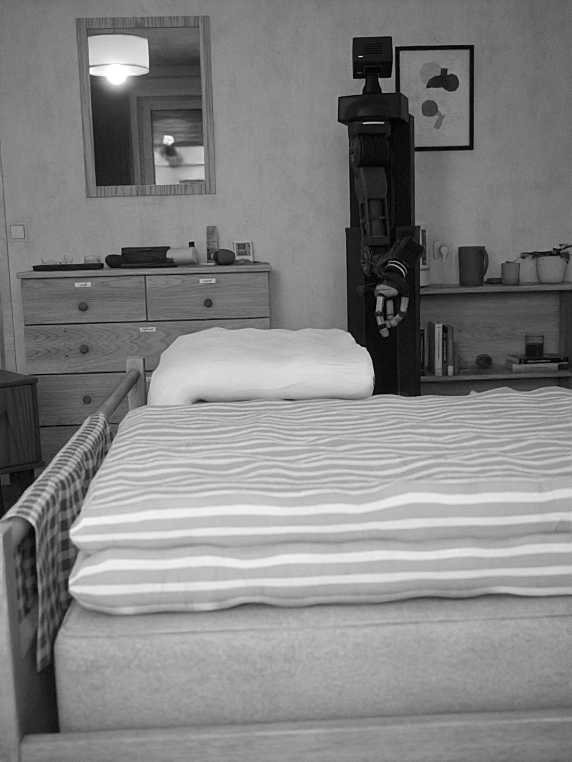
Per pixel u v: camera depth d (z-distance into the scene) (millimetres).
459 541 1214
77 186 4079
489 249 4202
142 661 1182
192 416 1663
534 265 4222
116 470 1339
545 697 1214
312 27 4022
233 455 1373
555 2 4051
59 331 3731
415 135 4097
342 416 1633
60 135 4043
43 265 3850
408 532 1210
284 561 1203
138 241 4127
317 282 4190
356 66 2866
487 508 1209
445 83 4069
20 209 4083
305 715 1203
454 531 1213
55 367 3752
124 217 4108
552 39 4074
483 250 3939
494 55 4074
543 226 4197
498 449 1400
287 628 1195
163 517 1193
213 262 4043
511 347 4247
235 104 4056
